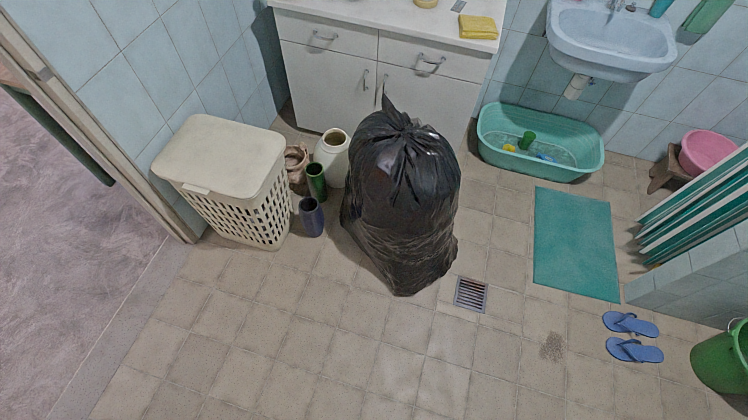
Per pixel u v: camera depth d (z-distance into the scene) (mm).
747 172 1185
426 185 1183
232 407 1368
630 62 1312
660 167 1980
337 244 1752
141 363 1432
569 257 1767
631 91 1816
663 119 1890
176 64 1289
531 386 1456
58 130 1522
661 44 1405
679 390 1470
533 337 1560
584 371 1495
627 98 1853
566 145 2133
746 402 1455
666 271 1449
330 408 1382
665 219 1523
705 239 1397
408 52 1469
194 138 1315
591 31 1529
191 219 1627
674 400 1449
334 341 1514
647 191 2009
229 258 1687
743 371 1277
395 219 1299
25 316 1503
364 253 1733
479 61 1412
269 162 1282
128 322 1513
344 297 1615
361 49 1521
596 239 1828
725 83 1648
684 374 1504
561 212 1905
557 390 1452
